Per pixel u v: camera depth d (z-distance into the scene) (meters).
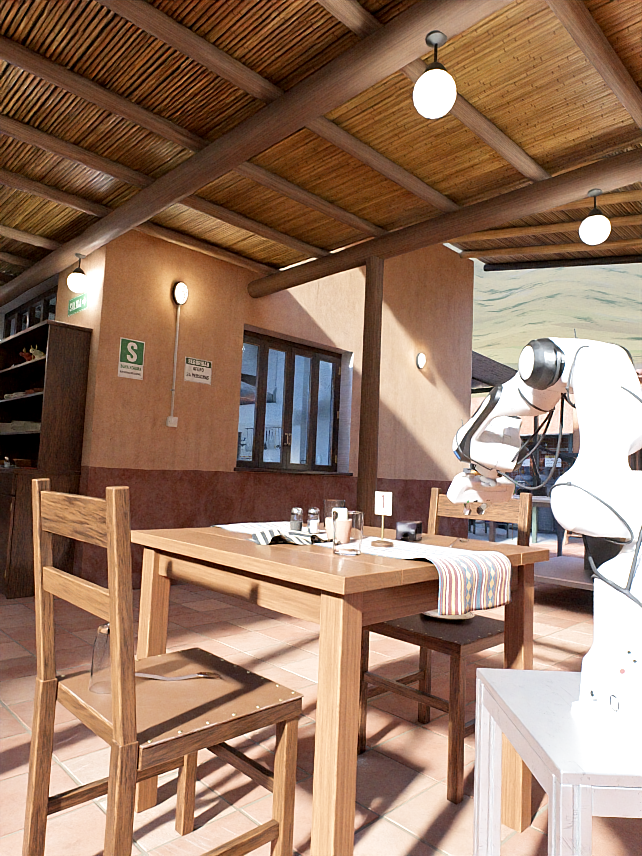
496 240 7.048
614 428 0.950
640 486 0.901
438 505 2.286
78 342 4.266
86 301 4.451
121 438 4.323
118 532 0.976
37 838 1.224
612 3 2.171
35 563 1.258
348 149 3.063
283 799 1.211
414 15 2.039
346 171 3.459
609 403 0.972
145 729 1.053
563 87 2.644
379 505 1.546
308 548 1.424
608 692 0.875
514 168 3.343
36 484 1.245
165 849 1.413
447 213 3.711
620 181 2.973
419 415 6.956
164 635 1.621
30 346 4.940
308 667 2.782
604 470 0.914
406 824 1.556
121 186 3.822
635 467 9.259
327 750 1.077
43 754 1.237
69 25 2.394
